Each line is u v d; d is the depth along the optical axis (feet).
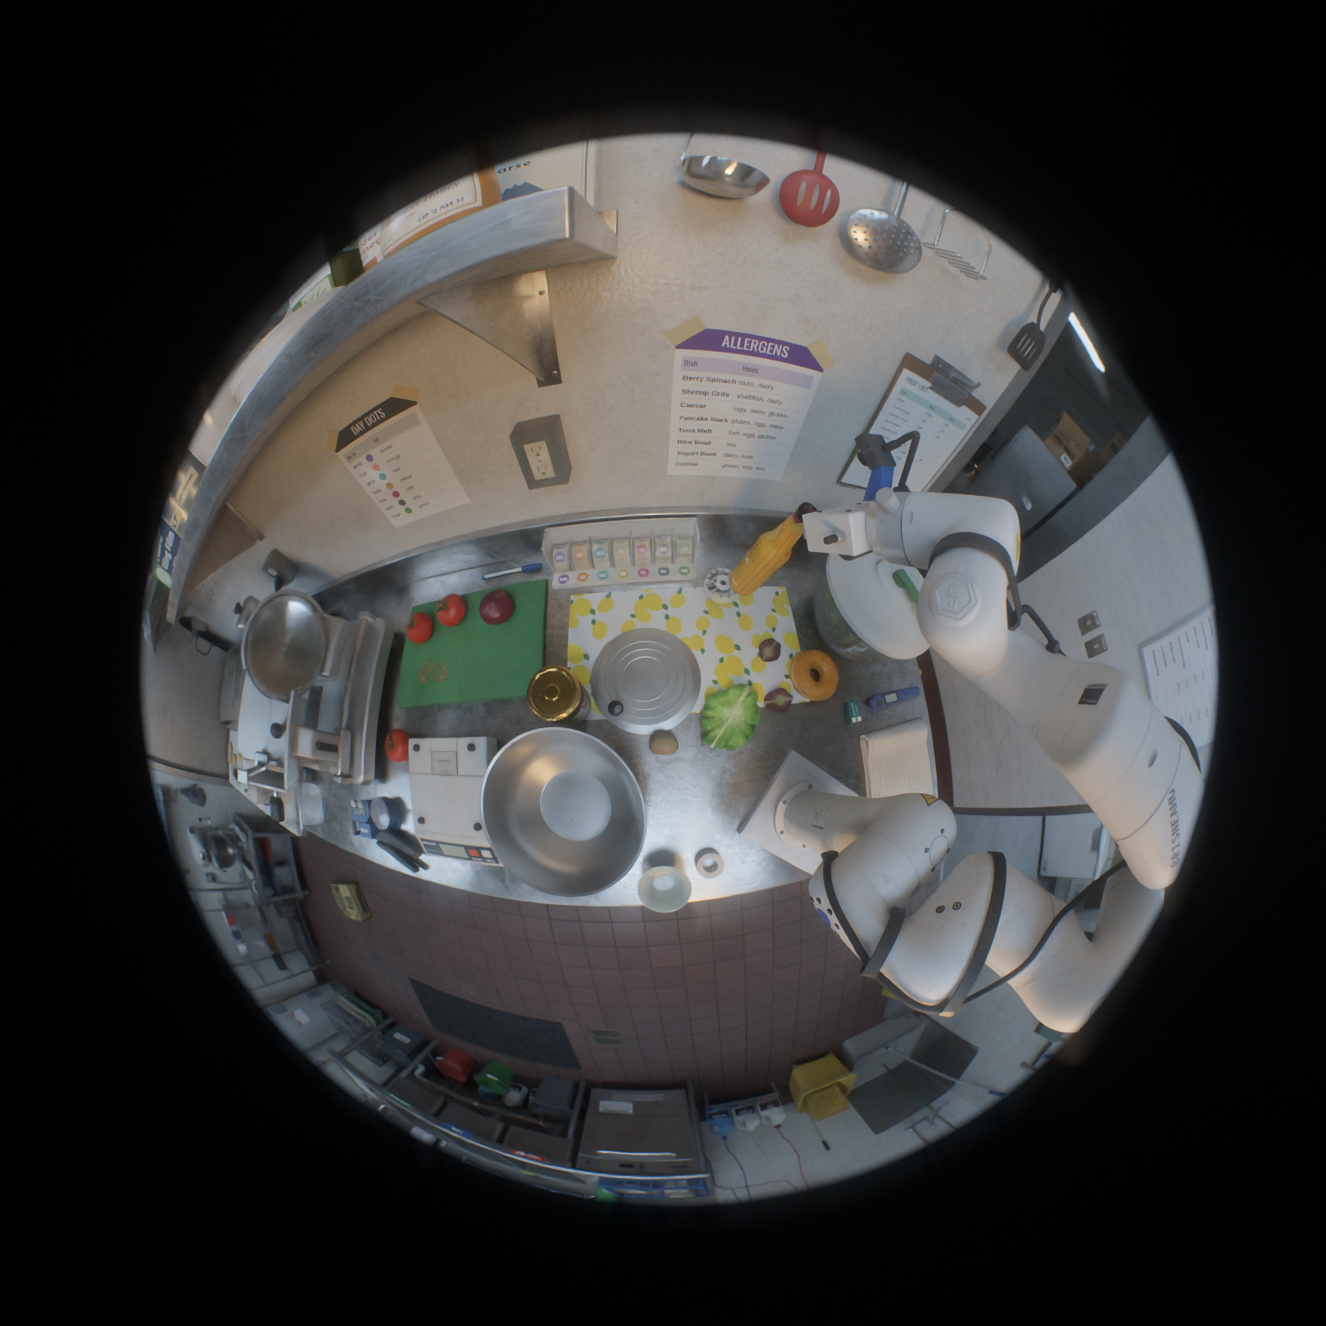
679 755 1.720
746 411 1.174
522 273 0.296
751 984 3.364
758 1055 2.613
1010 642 0.552
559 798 1.594
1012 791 2.683
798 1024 2.940
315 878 2.607
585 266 0.377
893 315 0.458
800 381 0.964
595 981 3.254
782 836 1.528
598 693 1.775
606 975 3.321
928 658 4.939
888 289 0.330
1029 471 1.853
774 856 1.568
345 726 1.284
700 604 2.004
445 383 0.697
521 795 1.507
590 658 1.850
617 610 1.954
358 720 1.374
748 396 1.084
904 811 0.762
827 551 0.916
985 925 0.299
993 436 5.393
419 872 1.312
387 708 1.628
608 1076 2.208
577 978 3.240
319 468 0.651
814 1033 2.795
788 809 1.537
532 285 0.394
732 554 2.149
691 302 0.602
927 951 0.351
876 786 1.666
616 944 3.555
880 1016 2.781
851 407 1.061
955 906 0.409
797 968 3.469
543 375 0.802
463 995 2.634
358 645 1.447
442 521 1.548
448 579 1.962
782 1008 3.132
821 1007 3.083
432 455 1.050
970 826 4.310
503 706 1.724
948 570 0.511
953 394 0.706
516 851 1.299
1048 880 3.410
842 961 3.478
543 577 2.001
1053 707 0.368
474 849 1.315
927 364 0.630
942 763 4.469
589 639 1.885
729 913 3.841
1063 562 1.663
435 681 1.686
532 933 3.461
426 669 1.704
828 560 1.603
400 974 2.395
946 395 0.744
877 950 0.433
